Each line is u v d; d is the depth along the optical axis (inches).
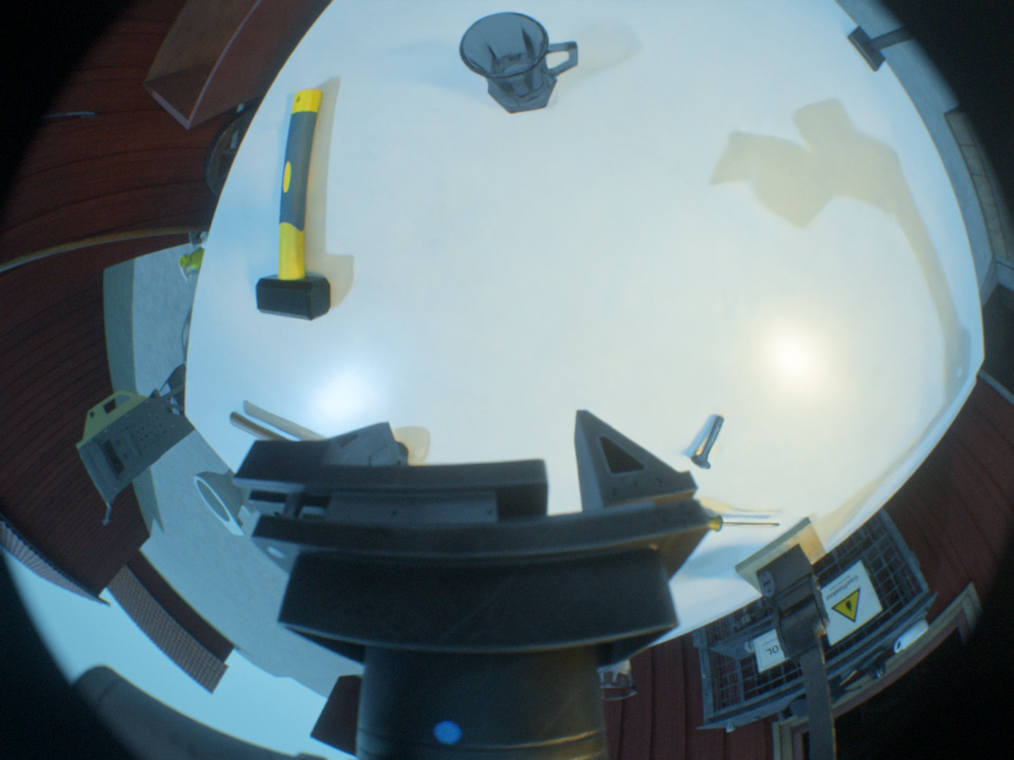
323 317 16.06
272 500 3.16
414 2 8.48
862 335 10.60
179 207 34.70
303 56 10.02
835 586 23.15
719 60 7.67
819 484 14.34
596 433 4.70
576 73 9.49
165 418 51.02
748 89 7.92
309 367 17.60
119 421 38.80
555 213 12.17
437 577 2.32
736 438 14.40
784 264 10.73
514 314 14.19
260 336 17.54
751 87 7.82
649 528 2.38
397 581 2.28
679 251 11.75
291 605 2.00
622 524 2.44
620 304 13.14
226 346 18.65
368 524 2.56
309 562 2.35
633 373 14.21
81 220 15.47
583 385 14.90
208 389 21.18
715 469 15.32
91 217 17.23
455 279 14.03
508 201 12.30
